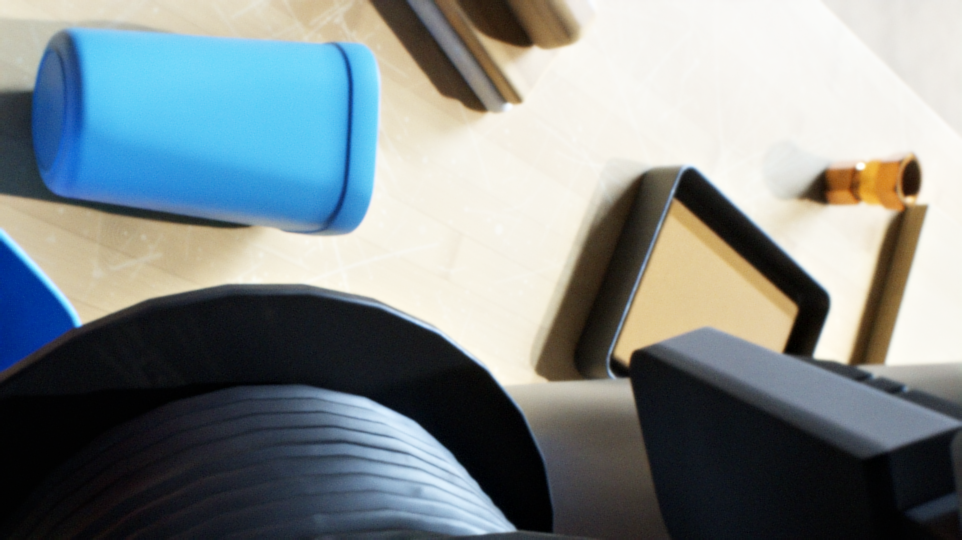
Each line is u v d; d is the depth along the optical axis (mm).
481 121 451
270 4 389
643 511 170
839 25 581
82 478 112
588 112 485
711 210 533
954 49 2397
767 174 564
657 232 490
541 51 436
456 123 444
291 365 121
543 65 437
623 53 492
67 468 115
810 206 589
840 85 589
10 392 112
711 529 92
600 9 481
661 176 500
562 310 494
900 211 640
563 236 487
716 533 91
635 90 500
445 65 437
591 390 229
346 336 122
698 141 530
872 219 625
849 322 626
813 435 68
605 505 178
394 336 124
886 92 614
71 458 115
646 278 505
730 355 86
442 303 453
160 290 381
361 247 426
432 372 128
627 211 509
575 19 409
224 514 97
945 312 656
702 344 91
